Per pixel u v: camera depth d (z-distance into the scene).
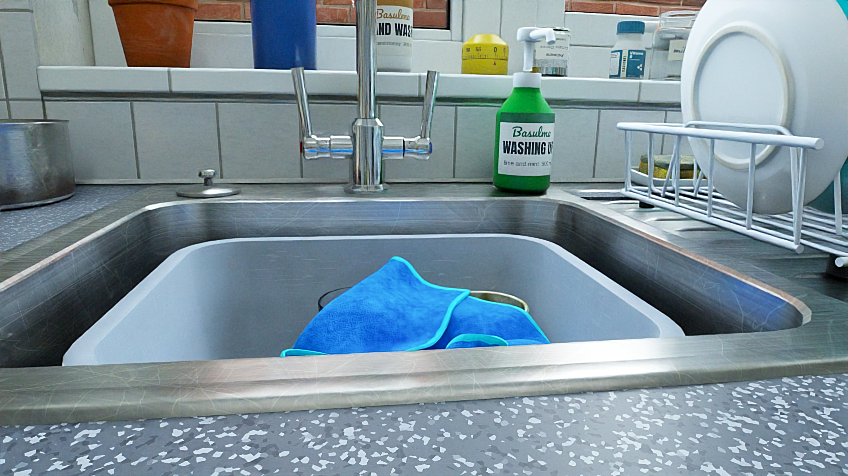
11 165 0.490
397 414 0.181
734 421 0.179
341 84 0.667
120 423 0.172
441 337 0.471
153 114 0.654
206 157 0.676
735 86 0.438
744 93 0.430
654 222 0.516
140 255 0.490
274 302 0.534
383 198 0.586
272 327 0.536
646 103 0.752
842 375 0.211
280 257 0.530
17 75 0.621
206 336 0.492
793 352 0.222
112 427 0.169
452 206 0.596
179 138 0.665
